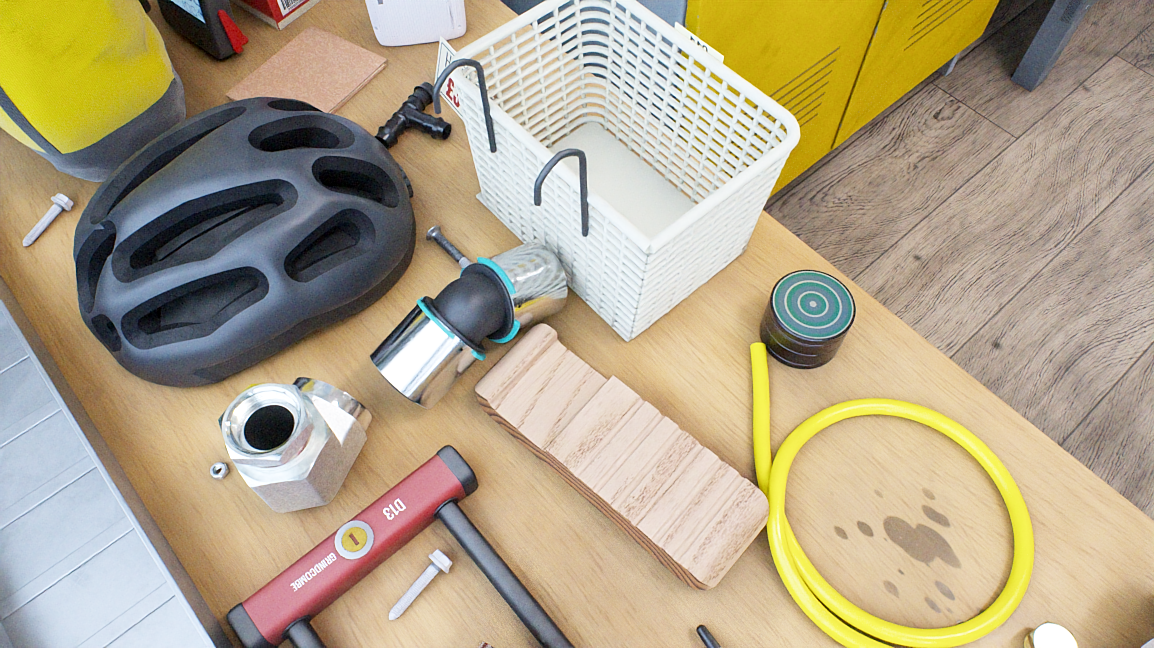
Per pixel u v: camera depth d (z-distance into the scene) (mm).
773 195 1435
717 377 640
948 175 1457
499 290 599
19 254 702
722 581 561
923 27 1265
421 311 587
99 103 648
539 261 622
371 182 651
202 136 631
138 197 583
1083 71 1587
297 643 521
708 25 845
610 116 749
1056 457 606
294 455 513
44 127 630
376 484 597
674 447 571
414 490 561
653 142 720
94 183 741
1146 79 1575
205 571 566
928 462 604
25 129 628
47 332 663
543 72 690
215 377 622
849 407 614
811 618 542
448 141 765
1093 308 1316
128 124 685
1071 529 579
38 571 563
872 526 580
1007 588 549
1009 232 1393
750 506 551
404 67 815
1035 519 582
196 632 542
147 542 531
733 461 605
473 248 703
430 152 759
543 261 624
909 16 1197
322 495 554
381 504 556
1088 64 1597
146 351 597
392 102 791
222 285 605
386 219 634
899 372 642
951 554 569
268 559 570
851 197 1432
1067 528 579
